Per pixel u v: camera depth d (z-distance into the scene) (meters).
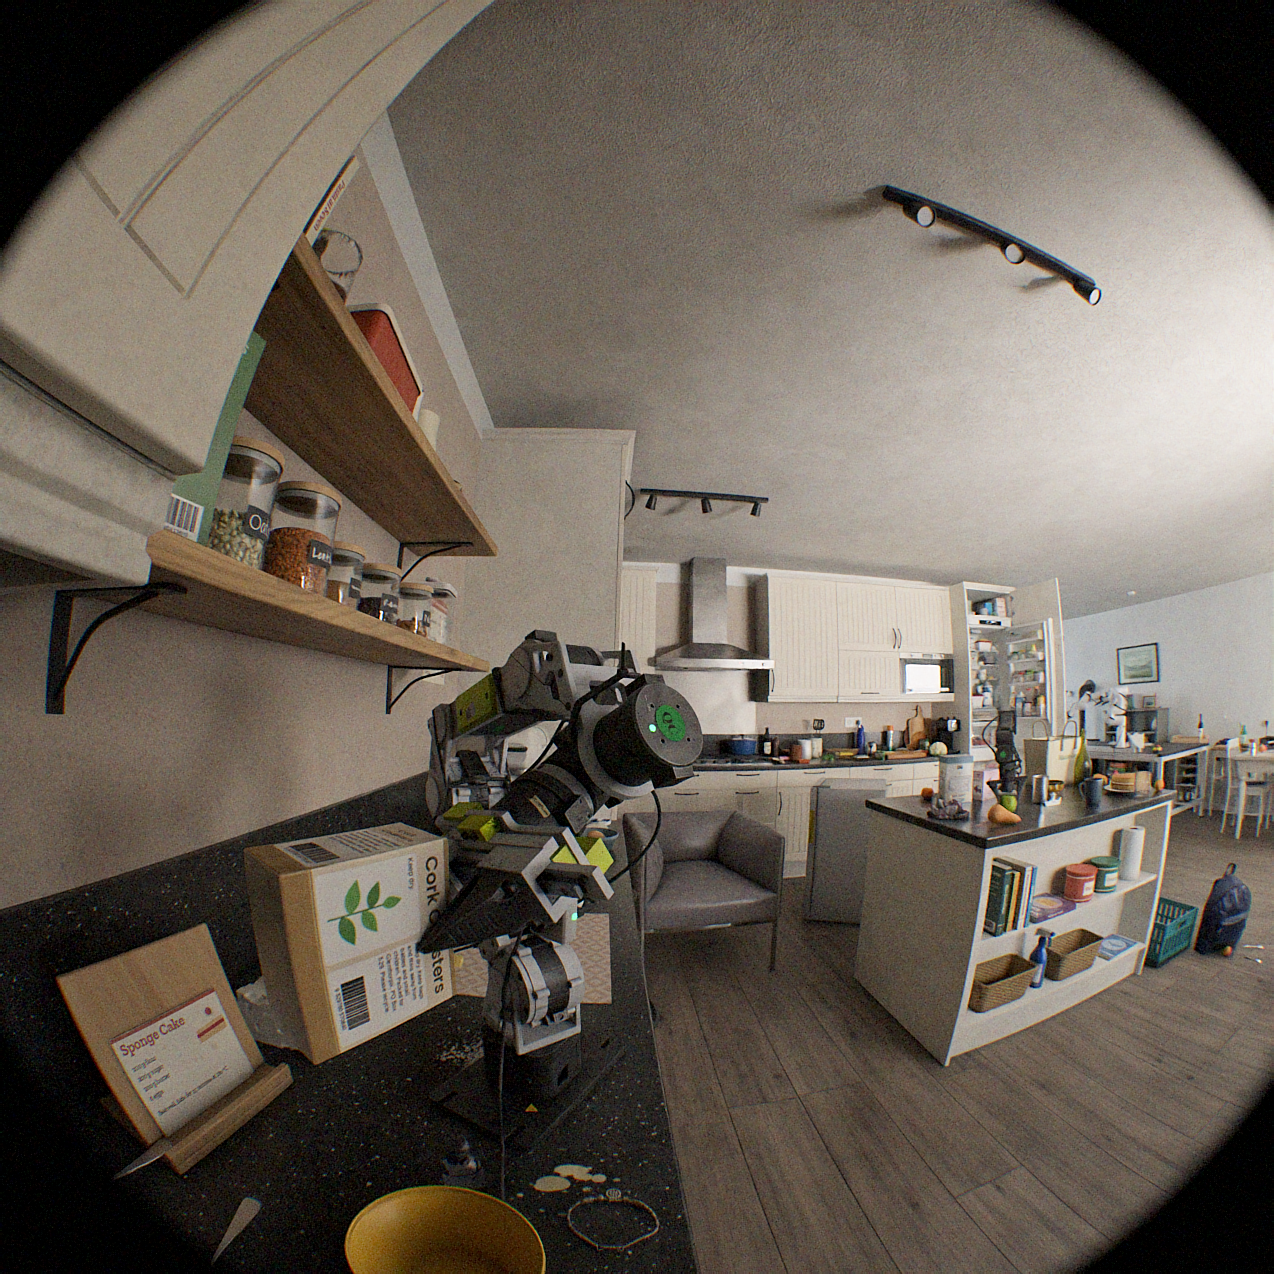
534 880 0.257
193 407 0.142
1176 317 0.844
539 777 0.348
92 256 0.061
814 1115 1.122
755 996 1.938
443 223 0.983
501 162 0.815
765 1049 1.528
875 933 1.922
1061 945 1.494
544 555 1.906
